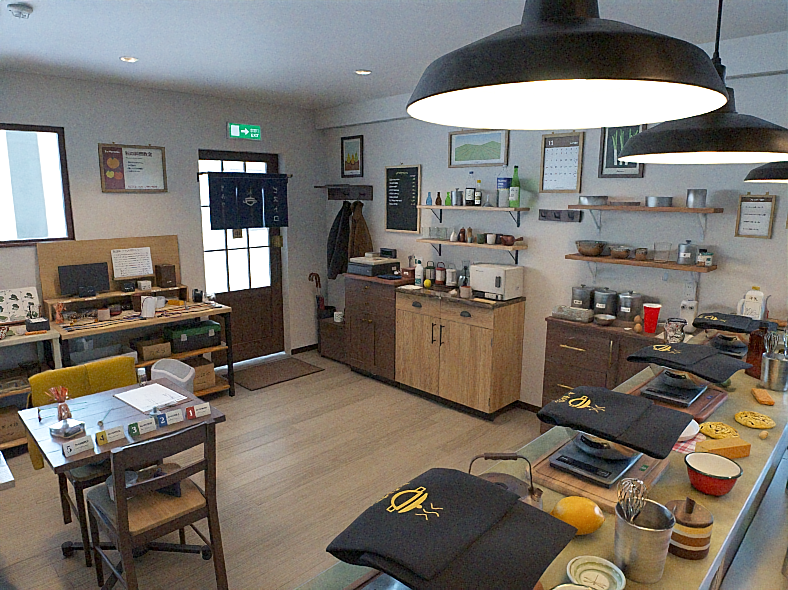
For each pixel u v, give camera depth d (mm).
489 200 4072
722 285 3008
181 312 4004
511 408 4119
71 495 2867
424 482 945
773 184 2764
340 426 3787
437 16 2460
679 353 1735
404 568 727
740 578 1162
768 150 787
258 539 2528
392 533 793
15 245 3603
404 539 780
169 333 4019
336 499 2874
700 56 416
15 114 3501
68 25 2541
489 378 3769
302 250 5381
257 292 5219
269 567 2333
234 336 5113
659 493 1160
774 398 1706
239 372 4891
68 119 3734
